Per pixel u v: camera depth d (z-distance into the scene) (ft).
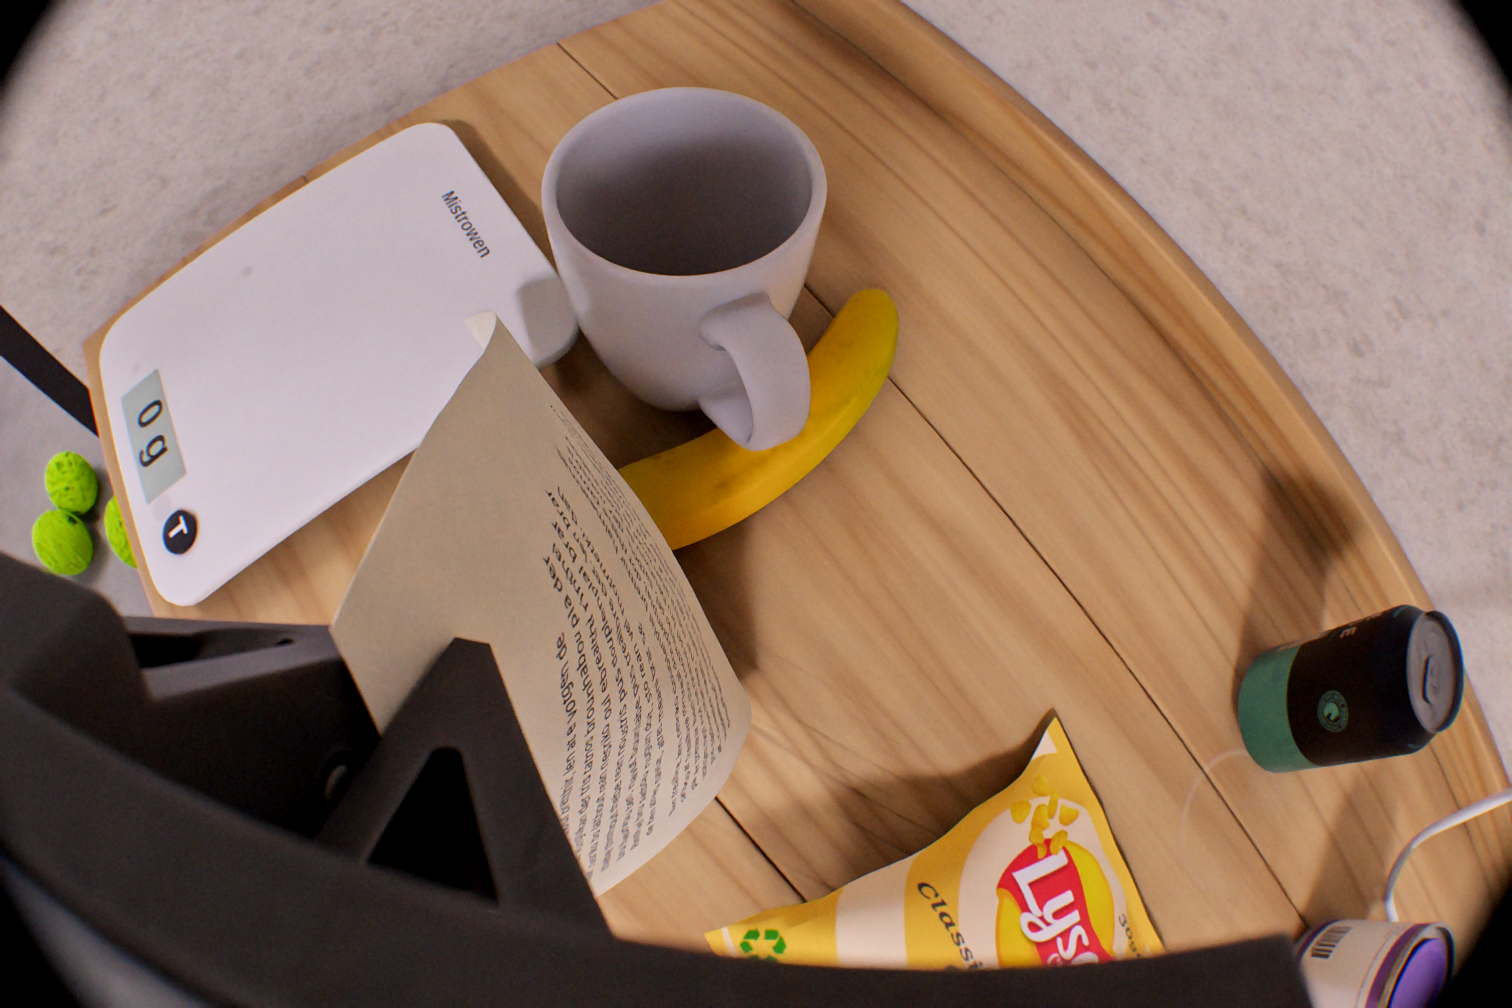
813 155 0.712
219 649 0.171
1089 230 1.128
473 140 1.104
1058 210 1.158
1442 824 0.665
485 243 0.966
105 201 0.846
